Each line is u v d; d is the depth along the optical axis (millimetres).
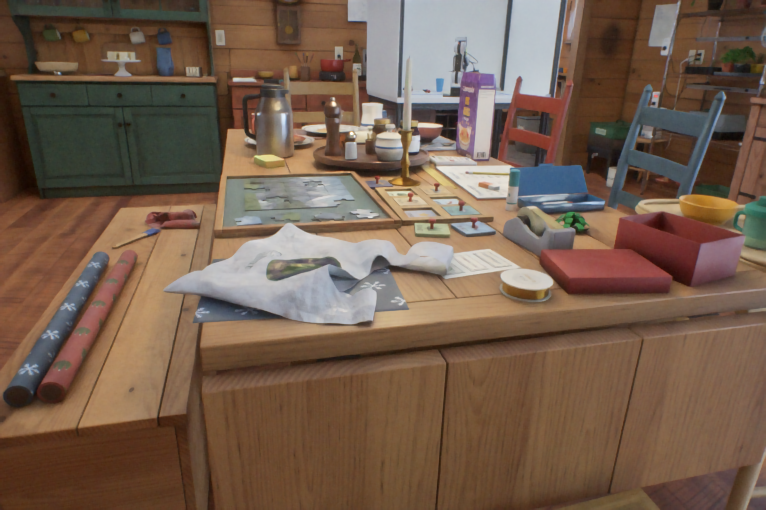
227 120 4607
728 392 878
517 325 769
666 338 799
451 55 4354
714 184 4513
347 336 704
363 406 701
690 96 4692
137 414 1001
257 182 1433
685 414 870
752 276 919
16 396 1006
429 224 1130
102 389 1071
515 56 4344
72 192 4120
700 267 863
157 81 3943
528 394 768
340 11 4531
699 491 1458
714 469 942
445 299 806
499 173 1620
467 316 751
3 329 2191
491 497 823
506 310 772
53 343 1159
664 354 809
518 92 2449
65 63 3846
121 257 1623
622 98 5500
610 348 777
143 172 4156
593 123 5282
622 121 5161
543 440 808
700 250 847
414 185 1488
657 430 867
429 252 887
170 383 1096
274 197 1294
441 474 780
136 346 1229
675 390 844
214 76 4334
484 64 4463
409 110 1445
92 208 3860
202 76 4139
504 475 814
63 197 4119
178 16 3965
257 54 4484
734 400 890
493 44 4425
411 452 750
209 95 4077
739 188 3637
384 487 760
